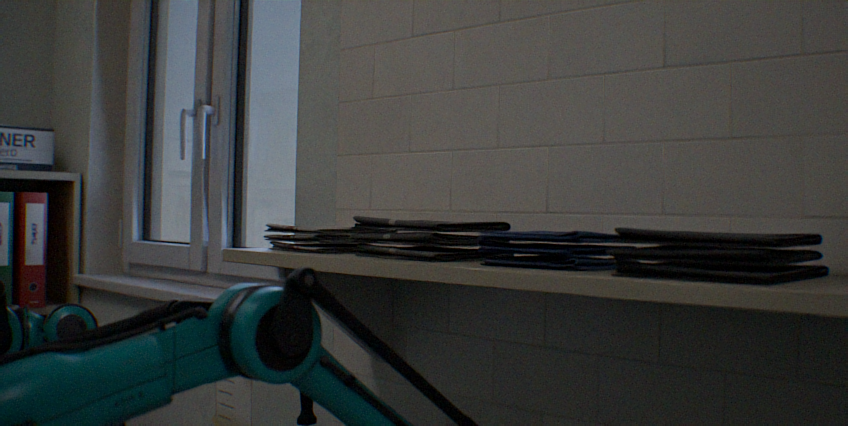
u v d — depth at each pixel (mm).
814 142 1087
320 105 1774
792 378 1098
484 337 1461
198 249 2258
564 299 1352
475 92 1488
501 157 1446
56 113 2708
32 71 2693
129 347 831
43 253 2438
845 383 1049
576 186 1342
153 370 833
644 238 986
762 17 1138
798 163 1102
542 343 1379
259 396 1899
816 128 1085
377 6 1664
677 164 1224
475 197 1482
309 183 1792
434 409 1536
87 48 2560
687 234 945
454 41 1525
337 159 1733
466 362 1487
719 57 1181
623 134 1286
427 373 1550
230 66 2204
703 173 1196
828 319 1068
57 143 2694
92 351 822
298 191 1816
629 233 988
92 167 2536
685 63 1217
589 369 1316
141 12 2532
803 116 1098
